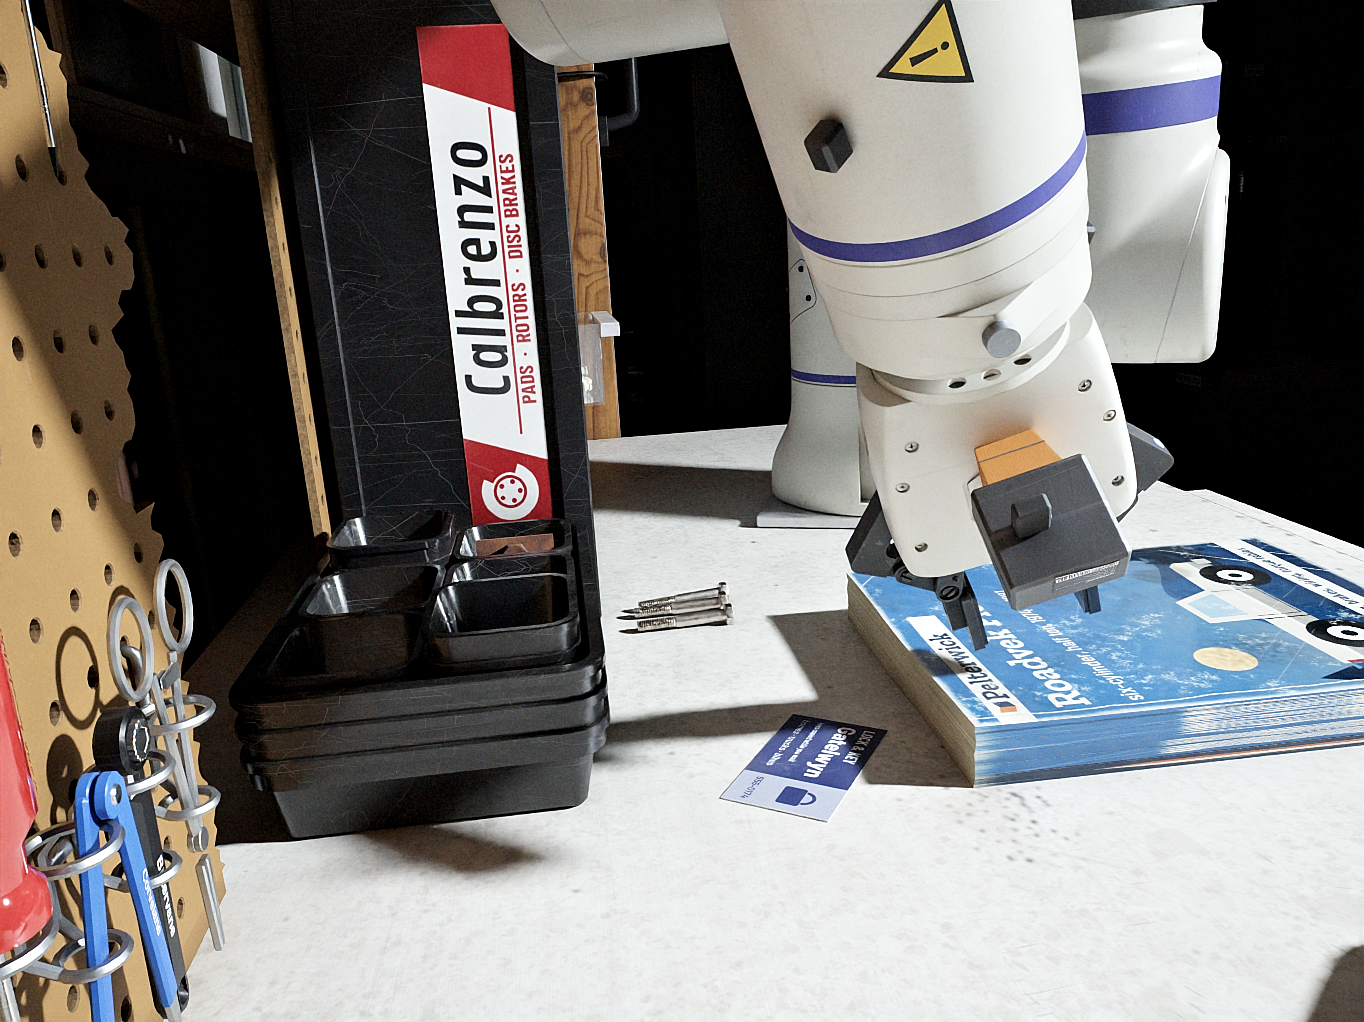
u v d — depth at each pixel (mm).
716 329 5137
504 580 502
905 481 409
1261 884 386
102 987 266
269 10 575
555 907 397
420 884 416
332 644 498
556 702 436
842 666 596
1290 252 3056
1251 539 677
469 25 594
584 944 375
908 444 397
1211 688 477
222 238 1182
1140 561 650
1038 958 354
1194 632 540
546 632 438
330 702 423
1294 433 5069
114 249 365
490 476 662
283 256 600
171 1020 308
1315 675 484
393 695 425
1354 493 2746
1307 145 2936
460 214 619
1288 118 5203
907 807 450
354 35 587
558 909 395
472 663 437
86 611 320
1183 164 717
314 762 428
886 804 453
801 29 281
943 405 385
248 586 917
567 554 596
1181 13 694
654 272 5010
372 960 373
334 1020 345
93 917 264
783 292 5131
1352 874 388
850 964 357
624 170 4784
